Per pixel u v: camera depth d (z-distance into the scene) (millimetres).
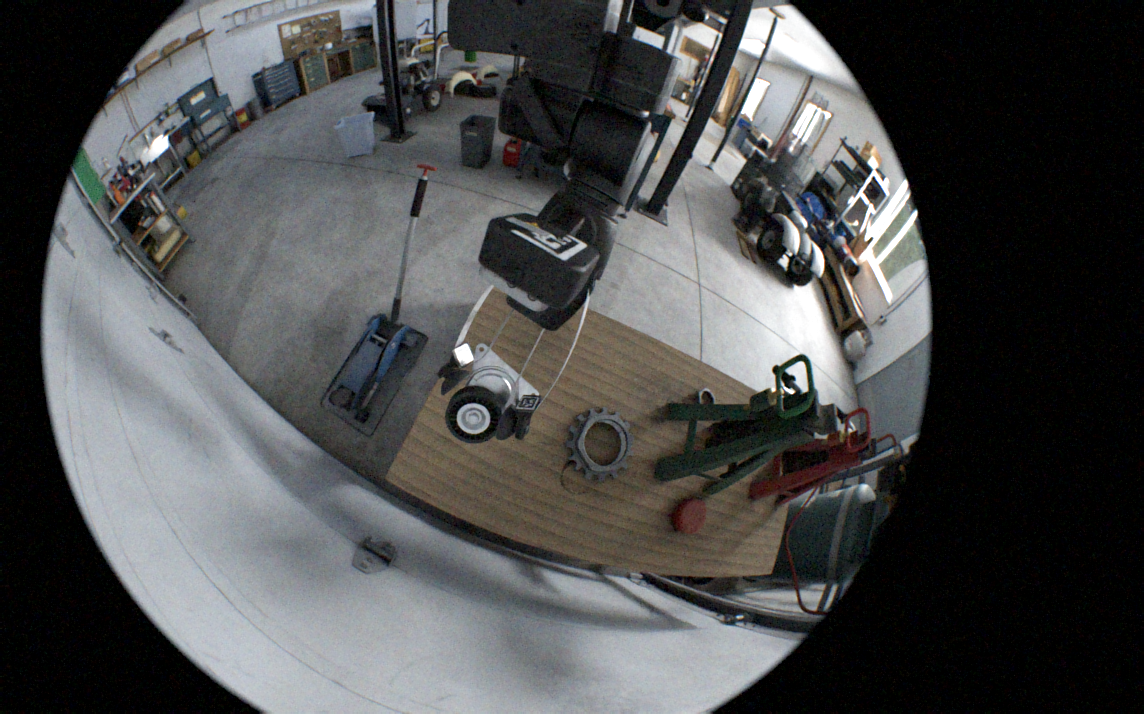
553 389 476
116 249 447
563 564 778
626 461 416
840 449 193
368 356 1045
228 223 1635
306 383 1092
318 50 3154
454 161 1990
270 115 3232
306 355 1156
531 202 1759
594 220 163
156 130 1474
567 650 210
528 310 214
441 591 326
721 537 326
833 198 1551
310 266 1412
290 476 470
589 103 120
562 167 1730
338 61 4099
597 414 449
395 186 1795
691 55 4361
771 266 1793
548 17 74
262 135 2655
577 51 85
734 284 1578
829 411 162
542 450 425
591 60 86
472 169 1935
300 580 180
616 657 184
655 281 1498
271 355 1138
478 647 191
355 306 1298
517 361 499
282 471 464
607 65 90
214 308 1240
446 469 403
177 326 744
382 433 1025
